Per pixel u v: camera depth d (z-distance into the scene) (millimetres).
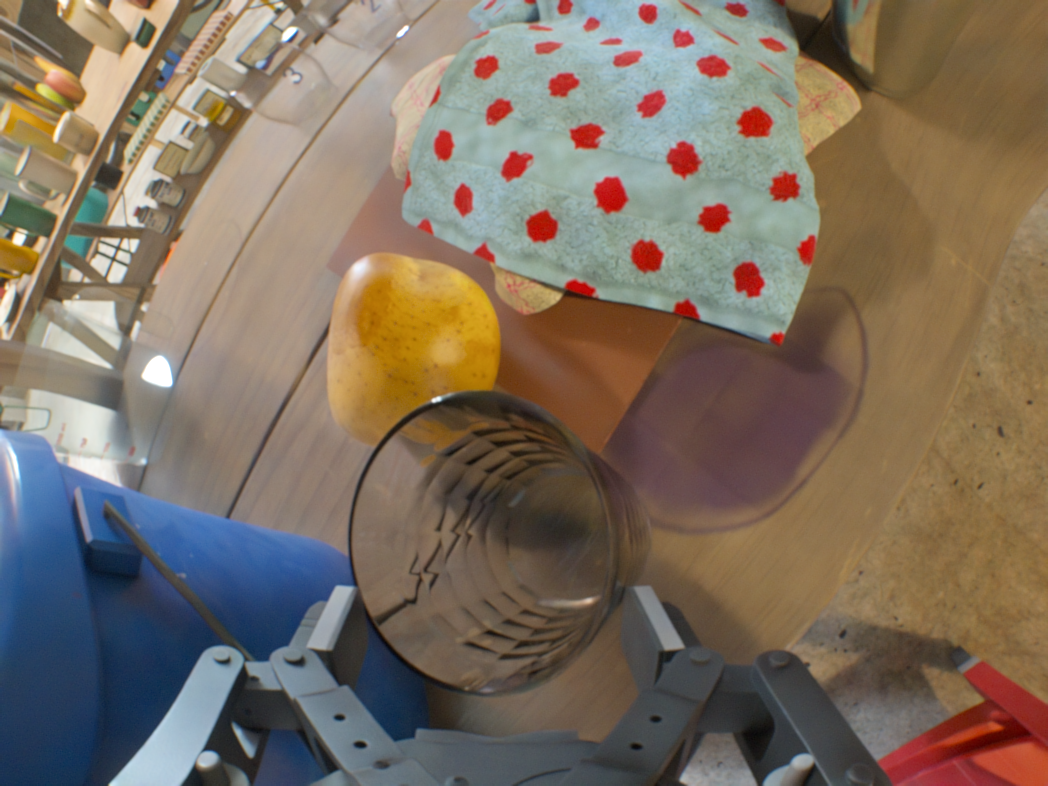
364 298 212
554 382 240
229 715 86
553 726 214
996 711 482
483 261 268
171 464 371
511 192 213
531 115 213
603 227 204
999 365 708
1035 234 696
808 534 189
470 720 231
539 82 213
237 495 326
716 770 801
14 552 88
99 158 918
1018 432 671
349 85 362
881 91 193
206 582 160
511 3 267
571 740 93
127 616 110
